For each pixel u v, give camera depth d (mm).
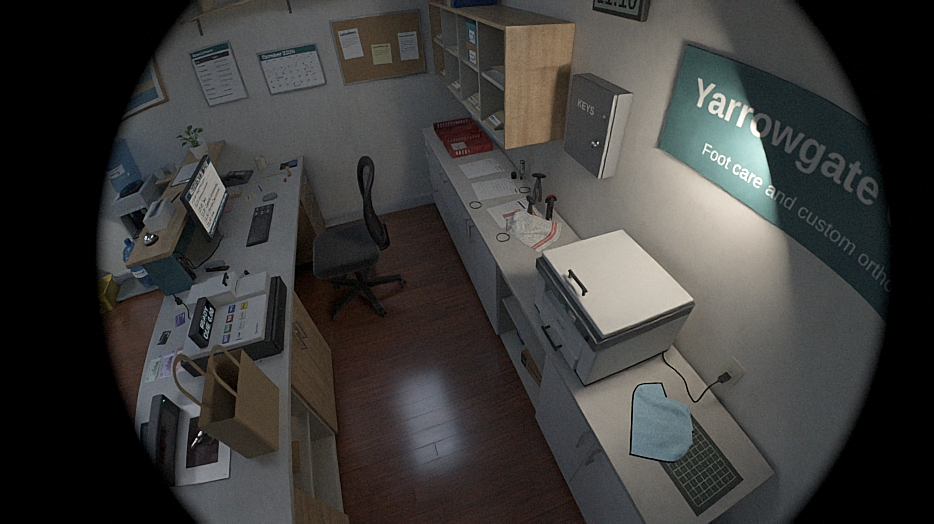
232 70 2282
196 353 1298
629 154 1387
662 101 1148
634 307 1131
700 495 984
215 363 1130
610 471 1151
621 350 1177
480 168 2503
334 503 1605
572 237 1918
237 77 2326
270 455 1144
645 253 1322
